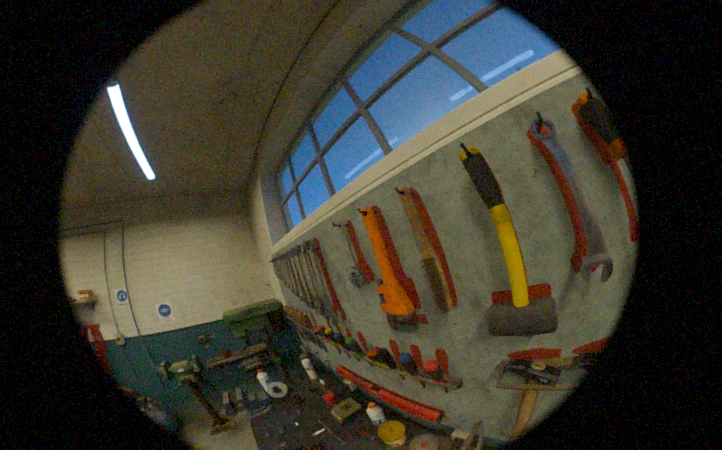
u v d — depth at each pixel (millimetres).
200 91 641
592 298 81
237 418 839
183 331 1145
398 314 321
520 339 166
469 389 221
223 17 249
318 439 354
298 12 369
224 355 1226
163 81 412
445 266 288
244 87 782
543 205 150
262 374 805
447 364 277
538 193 154
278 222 1451
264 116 1127
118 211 988
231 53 494
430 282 261
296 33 509
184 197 1647
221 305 1555
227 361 1175
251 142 1374
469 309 251
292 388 809
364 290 479
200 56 412
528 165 157
